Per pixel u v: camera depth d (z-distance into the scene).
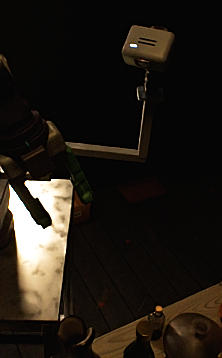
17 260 1.053
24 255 1.068
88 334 0.614
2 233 1.066
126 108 2.523
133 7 2.148
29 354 1.803
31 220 1.179
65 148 0.517
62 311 1.994
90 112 2.406
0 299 0.952
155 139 2.810
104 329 1.930
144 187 2.854
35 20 1.936
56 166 2.517
